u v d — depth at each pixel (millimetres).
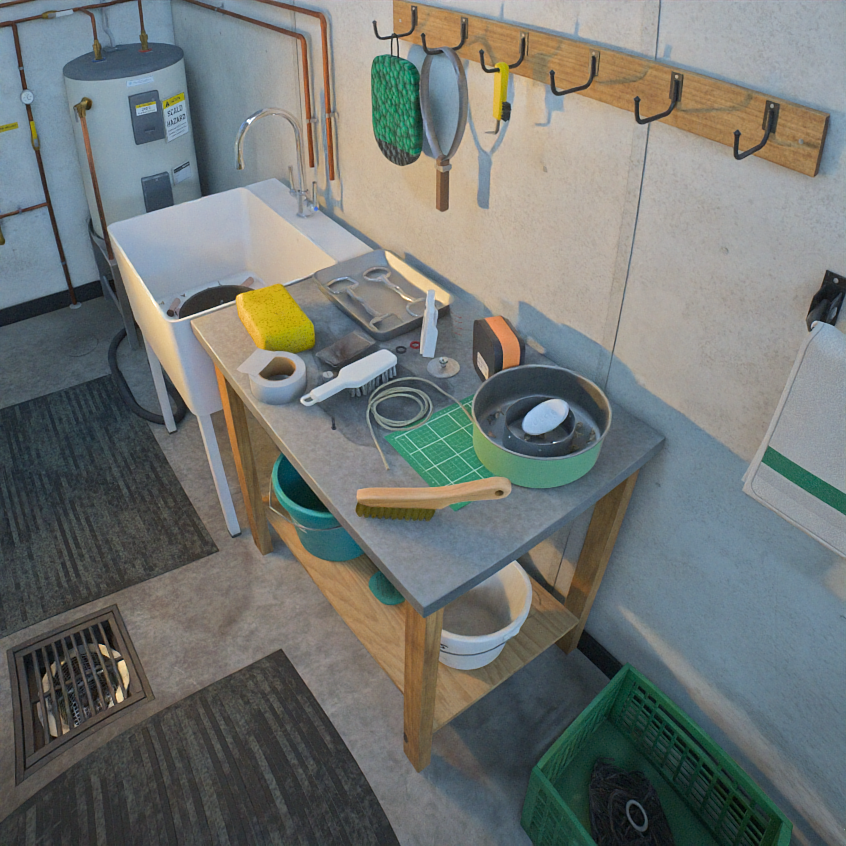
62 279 3135
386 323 1577
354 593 1582
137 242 2137
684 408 1130
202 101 2941
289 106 2209
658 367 1169
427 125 1470
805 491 806
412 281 1722
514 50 1274
